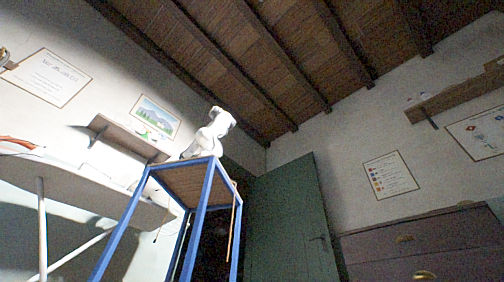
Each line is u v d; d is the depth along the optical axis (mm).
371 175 2305
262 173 3396
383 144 2407
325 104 3121
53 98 1790
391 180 2156
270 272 2245
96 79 2116
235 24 2594
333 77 2974
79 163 1702
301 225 2292
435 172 1975
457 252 1307
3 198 1382
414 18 2412
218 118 1642
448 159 1970
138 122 2209
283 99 3231
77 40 2175
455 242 1331
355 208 2236
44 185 1330
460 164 1903
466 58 2363
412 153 2173
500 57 1987
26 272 1318
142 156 2060
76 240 1503
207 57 2867
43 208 1222
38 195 1235
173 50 2835
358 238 1646
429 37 2642
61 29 2118
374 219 2076
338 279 1834
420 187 1983
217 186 1314
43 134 1641
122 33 2617
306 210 2348
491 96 2041
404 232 1493
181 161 1170
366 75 2831
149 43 2713
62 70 1939
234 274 1145
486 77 1982
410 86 2587
